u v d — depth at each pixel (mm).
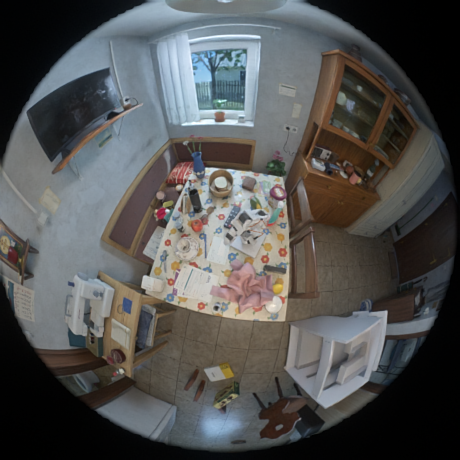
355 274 1202
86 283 374
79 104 178
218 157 1424
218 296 589
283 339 940
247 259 691
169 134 1254
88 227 550
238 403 461
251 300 528
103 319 425
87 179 491
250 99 934
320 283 1224
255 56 519
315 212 1375
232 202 886
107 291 498
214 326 1060
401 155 377
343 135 641
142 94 640
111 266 761
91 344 294
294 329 936
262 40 311
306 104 734
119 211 805
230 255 705
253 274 558
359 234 1401
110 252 759
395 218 840
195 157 835
